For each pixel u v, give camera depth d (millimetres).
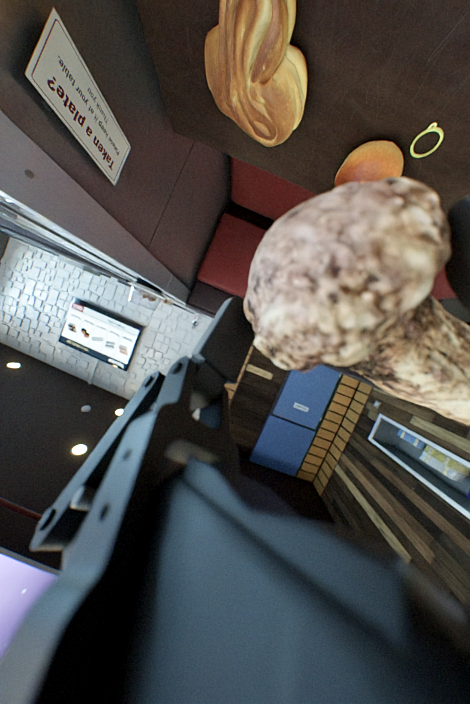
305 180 331
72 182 217
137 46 224
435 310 51
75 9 159
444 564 1167
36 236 906
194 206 581
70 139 203
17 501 1160
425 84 169
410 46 152
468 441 1318
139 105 264
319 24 161
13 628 620
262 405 2684
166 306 2897
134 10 203
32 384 2297
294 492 2414
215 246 837
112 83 217
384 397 2199
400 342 51
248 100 211
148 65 249
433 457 1510
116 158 256
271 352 60
